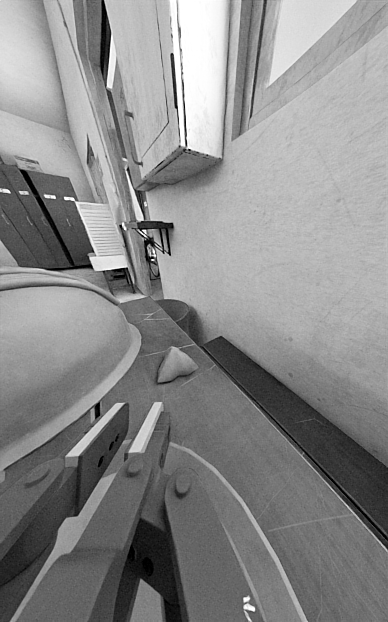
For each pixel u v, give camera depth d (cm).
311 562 10.7
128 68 50.8
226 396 19.7
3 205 293.6
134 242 198.0
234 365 60.7
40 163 322.4
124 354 24.3
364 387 37.0
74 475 6.0
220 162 50.6
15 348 14.1
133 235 194.1
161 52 37.9
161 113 43.8
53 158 328.1
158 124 46.4
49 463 5.8
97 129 151.5
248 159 42.9
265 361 61.5
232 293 65.4
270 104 38.3
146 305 43.0
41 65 207.5
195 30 36.0
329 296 36.8
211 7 36.3
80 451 6.3
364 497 32.6
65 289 19.0
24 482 5.3
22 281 16.1
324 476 34.6
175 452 13.5
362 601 10.0
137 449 6.3
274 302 49.6
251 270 53.3
